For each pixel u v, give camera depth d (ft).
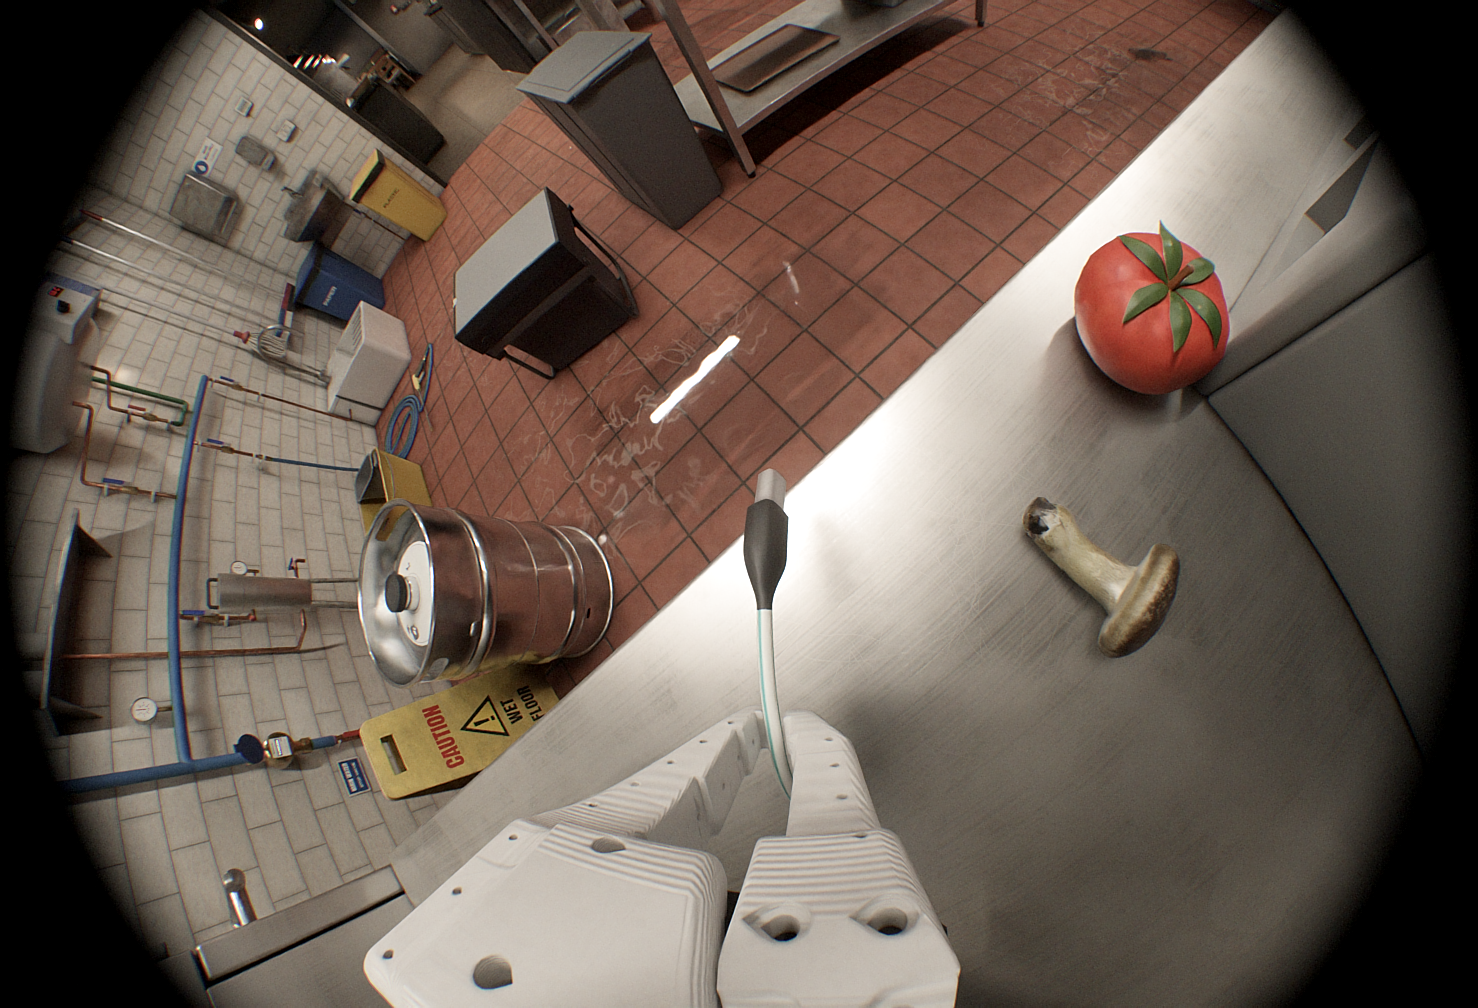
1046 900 0.335
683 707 0.537
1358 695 0.204
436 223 6.851
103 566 1.478
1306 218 0.217
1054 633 0.398
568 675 4.056
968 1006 0.328
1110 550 0.385
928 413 0.480
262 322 4.794
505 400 4.917
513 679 3.712
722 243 4.098
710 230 4.182
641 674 0.564
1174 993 0.218
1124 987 0.254
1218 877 0.246
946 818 0.405
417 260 7.058
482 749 3.002
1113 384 0.399
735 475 3.698
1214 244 0.340
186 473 2.540
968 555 0.446
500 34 4.100
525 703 3.618
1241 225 0.319
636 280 4.424
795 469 3.528
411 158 6.250
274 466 3.993
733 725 0.310
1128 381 0.343
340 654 3.578
